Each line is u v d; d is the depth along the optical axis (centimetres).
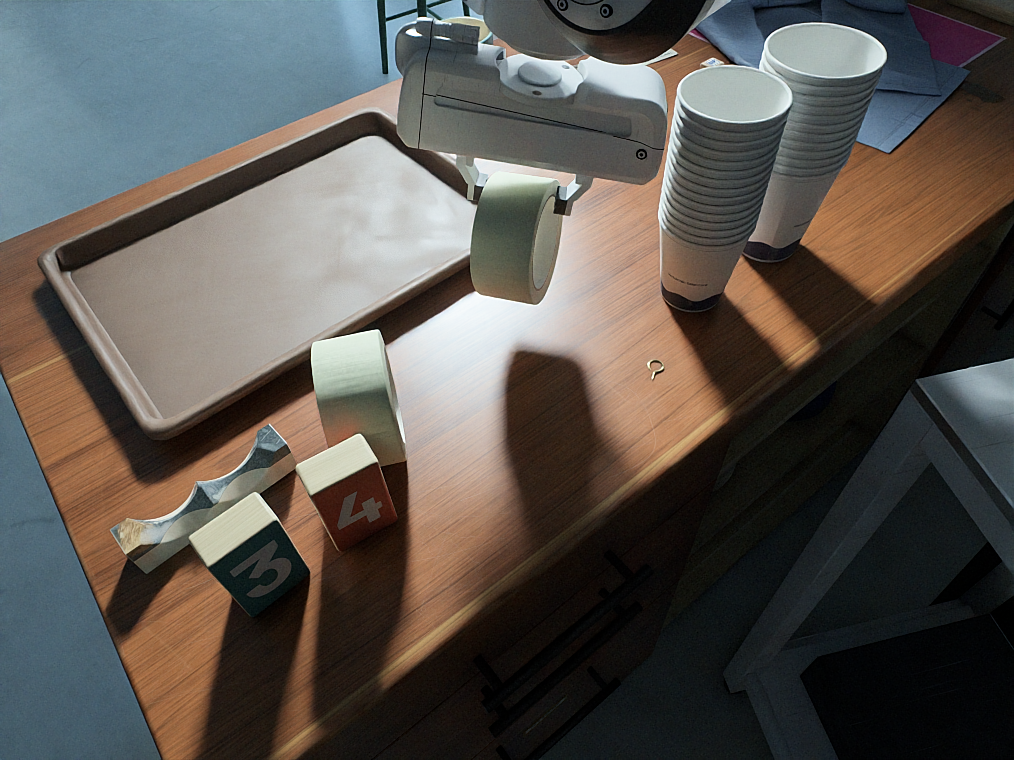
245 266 72.2
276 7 327.1
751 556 147.2
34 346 66.6
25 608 146.8
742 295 66.9
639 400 59.5
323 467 46.6
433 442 57.7
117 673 137.6
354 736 46.6
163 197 76.8
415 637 47.7
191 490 55.8
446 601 49.2
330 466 46.6
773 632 103.7
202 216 77.8
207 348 65.1
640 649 114.7
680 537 84.2
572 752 125.4
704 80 54.6
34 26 325.3
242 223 76.7
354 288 69.4
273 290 69.7
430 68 48.2
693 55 96.4
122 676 137.2
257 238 74.9
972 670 107.2
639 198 76.9
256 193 80.1
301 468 46.6
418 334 65.5
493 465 56.1
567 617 73.9
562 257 71.4
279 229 75.7
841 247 70.5
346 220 76.2
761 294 66.9
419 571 50.7
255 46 303.1
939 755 100.2
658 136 49.7
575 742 126.4
